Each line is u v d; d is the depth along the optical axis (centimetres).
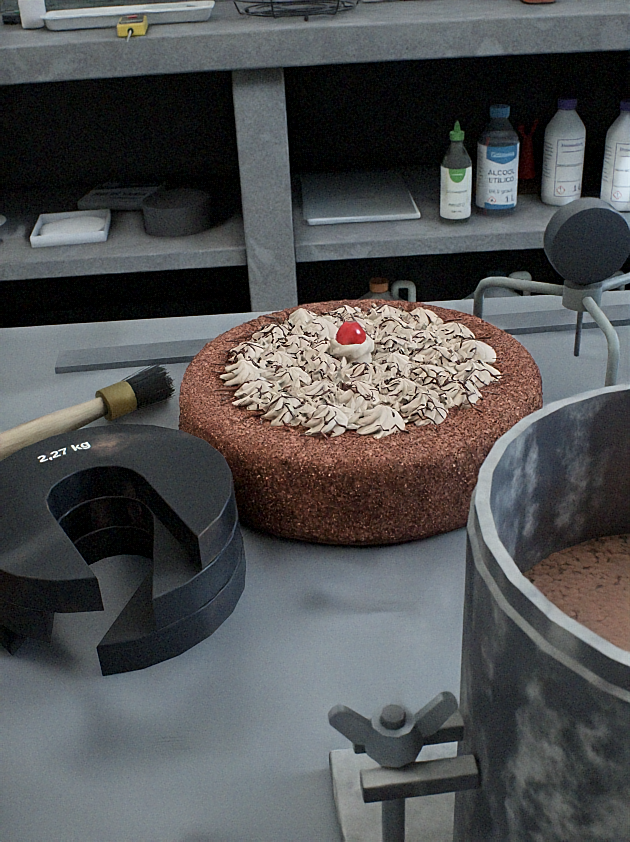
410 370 62.4
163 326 86.7
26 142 243.9
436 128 246.8
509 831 28.7
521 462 32.4
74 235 208.7
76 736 45.9
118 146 245.6
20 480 53.8
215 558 50.4
